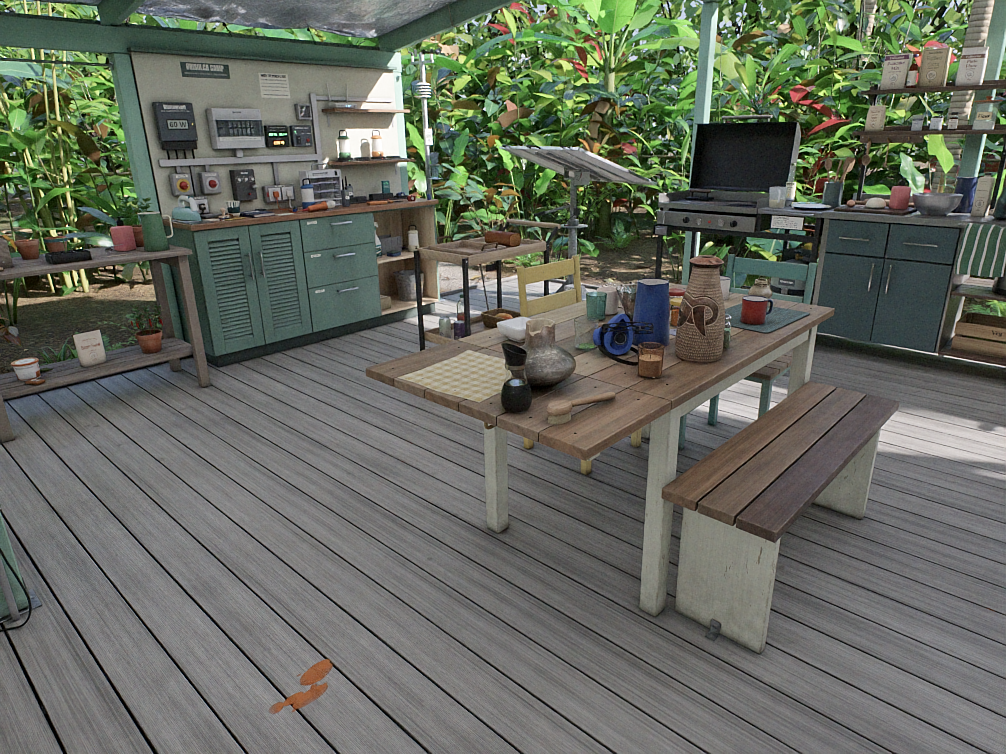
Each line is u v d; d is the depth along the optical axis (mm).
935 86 3860
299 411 3486
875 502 2563
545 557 2258
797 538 2344
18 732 1619
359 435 3197
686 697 1692
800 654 1826
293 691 1727
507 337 2174
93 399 3685
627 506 2559
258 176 4466
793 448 2018
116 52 3733
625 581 2132
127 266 5348
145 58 3826
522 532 2401
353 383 3869
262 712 1666
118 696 1808
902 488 2659
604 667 1791
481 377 1819
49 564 2258
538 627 1939
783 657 1817
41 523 2501
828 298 4151
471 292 6055
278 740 1588
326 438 3171
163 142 3947
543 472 2824
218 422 3365
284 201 4641
